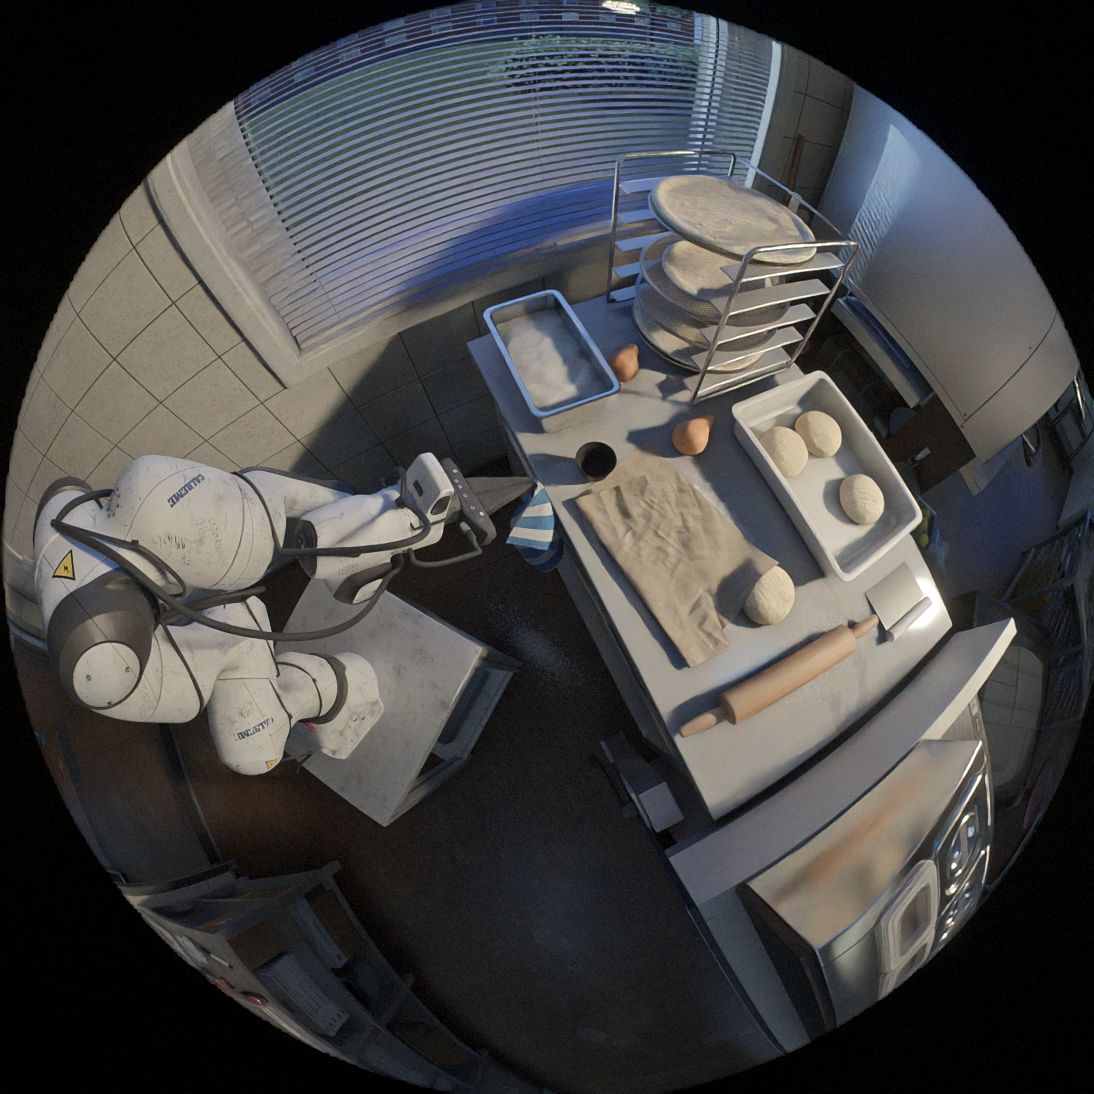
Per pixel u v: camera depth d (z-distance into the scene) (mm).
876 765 499
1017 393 600
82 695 147
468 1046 981
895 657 691
